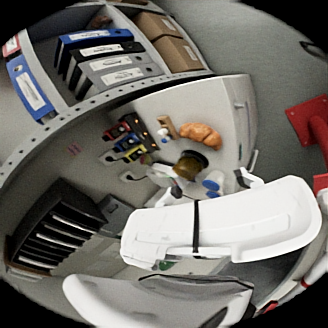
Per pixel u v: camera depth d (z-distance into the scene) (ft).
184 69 1.670
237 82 0.789
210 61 1.870
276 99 1.681
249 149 1.643
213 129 0.936
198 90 0.701
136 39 0.822
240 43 0.913
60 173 1.658
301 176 2.448
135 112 1.343
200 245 0.225
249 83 1.369
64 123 0.779
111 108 1.973
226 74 2.001
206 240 0.236
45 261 0.704
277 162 3.019
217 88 0.603
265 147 3.024
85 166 1.959
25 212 1.160
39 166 1.371
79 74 0.915
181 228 0.307
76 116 0.830
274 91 1.549
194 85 0.680
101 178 2.228
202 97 0.737
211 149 1.154
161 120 1.193
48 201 1.099
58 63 0.761
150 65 1.135
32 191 1.302
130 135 1.517
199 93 0.720
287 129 2.032
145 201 3.214
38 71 0.379
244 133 1.130
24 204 1.166
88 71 0.761
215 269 2.439
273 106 1.895
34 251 0.653
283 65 0.771
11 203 0.953
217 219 0.271
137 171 2.786
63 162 1.665
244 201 0.266
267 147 2.965
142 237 0.350
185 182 1.829
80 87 1.092
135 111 1.362
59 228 0.970
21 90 0.379
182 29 1.017
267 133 2.630
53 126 0.720
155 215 0.415
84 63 0.678
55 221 1.063
